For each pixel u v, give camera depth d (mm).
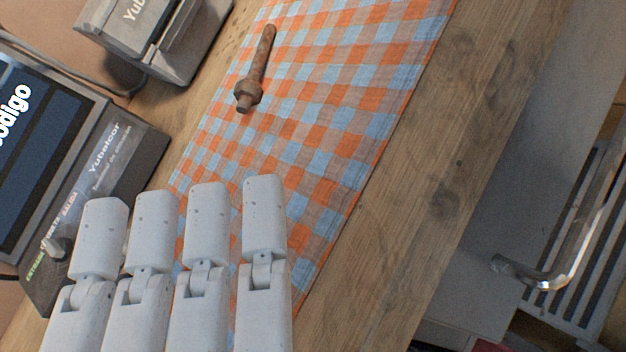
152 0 408
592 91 278
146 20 410
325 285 208
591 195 229
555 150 267
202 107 413
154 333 119
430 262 192
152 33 418
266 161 290
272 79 332
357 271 197
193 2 398
